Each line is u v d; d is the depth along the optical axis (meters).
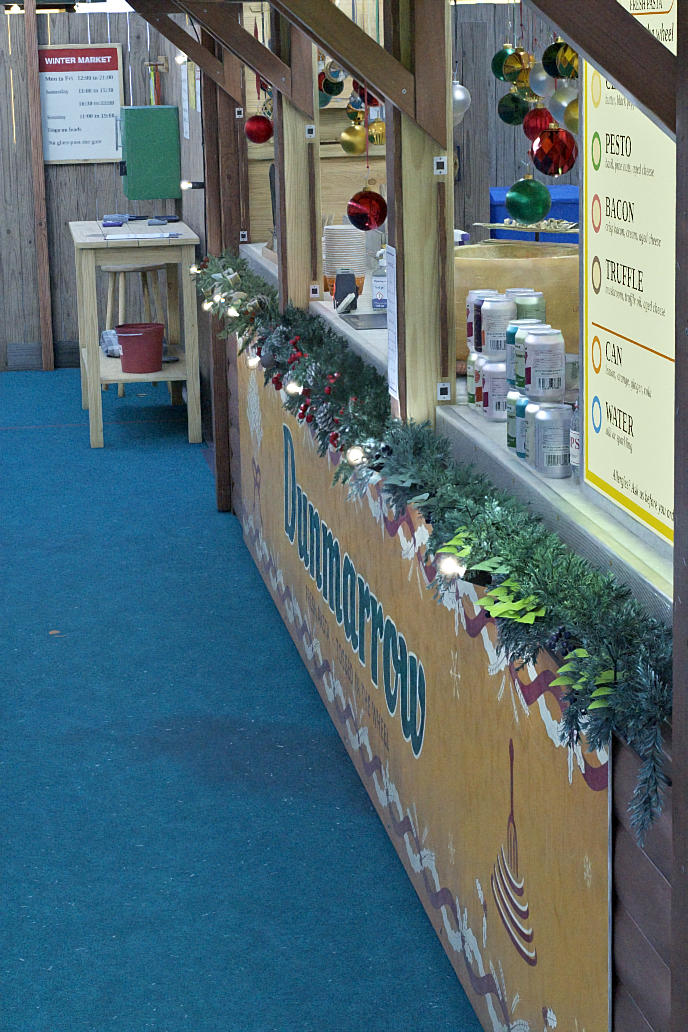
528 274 4.642
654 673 2.712
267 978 4.189
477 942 3.938
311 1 4.186
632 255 3.181
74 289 12.176
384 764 4.899
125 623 6.798
